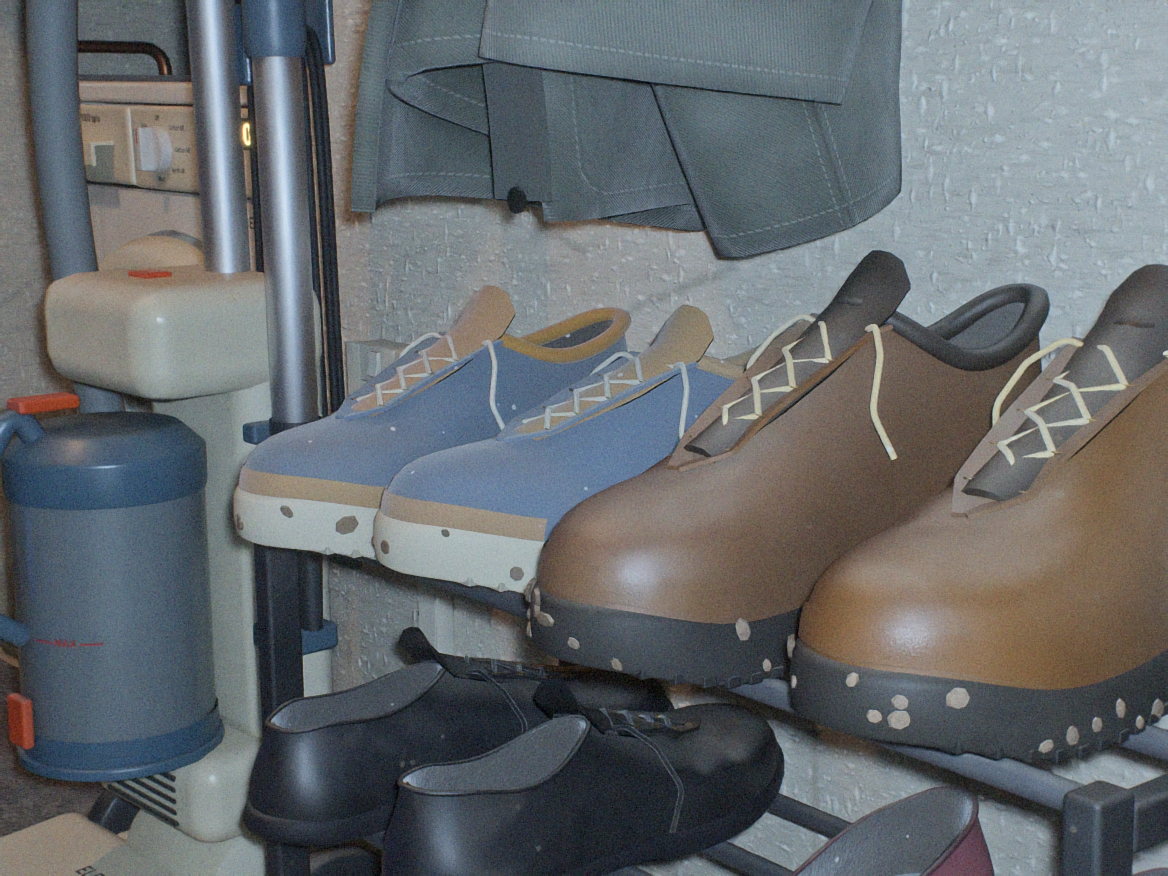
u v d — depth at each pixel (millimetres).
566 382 1078
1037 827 1004
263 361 1270
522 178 892
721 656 759
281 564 1073
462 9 877
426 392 1013
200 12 1279
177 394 1239
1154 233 895
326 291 1352
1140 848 657
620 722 1000
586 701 1112
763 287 1103
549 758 1001
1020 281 958
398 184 949
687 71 861
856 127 954
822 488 793
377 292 1428
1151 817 658
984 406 858
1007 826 1020
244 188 1319
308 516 942
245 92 1649
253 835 1348
